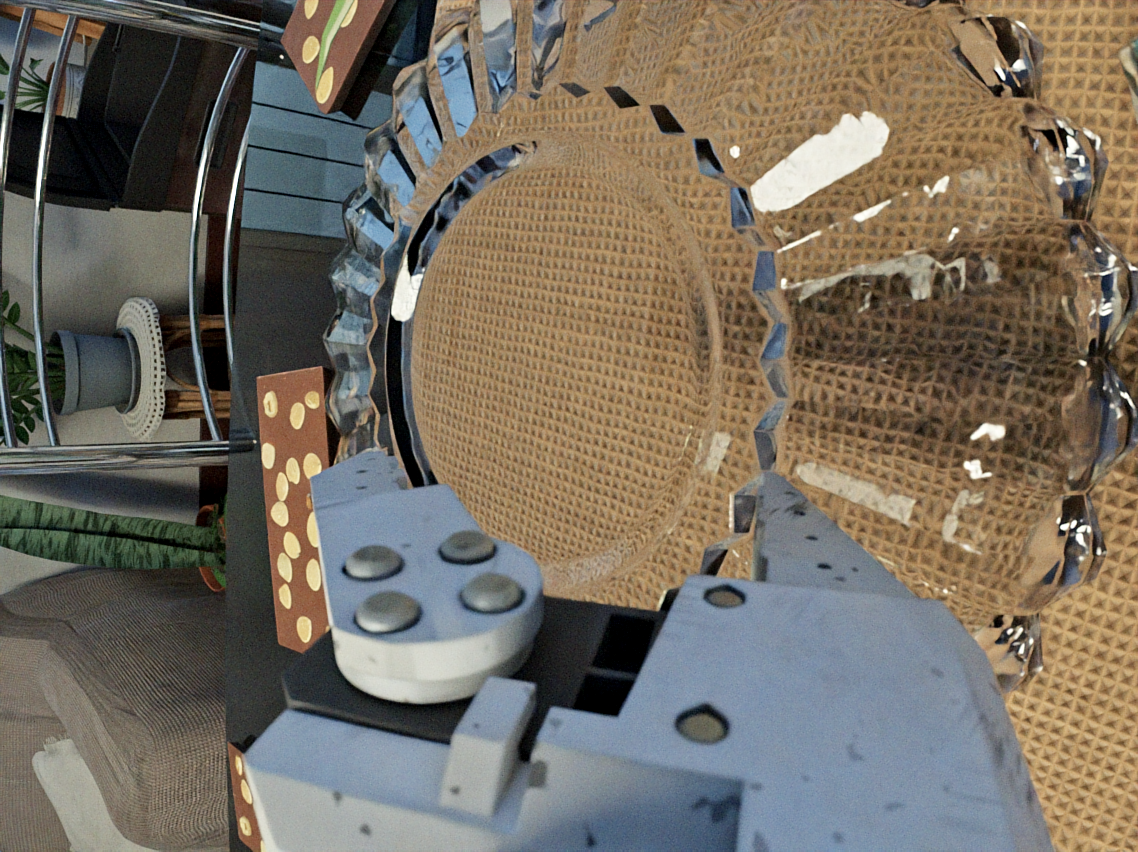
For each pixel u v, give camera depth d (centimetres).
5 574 178.9
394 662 6.5
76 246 179.1
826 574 9.6
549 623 8.1
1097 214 16.7
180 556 179.9
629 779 5.5
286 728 6.6
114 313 189.4
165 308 199.2
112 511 197.7
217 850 135.9
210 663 154.6
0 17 154.6
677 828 5.3
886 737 5.7
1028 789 5.6
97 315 186.2
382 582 7.5
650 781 5.5
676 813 5.3
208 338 187.0
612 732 5.9
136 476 201.2
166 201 112.0
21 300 171.9
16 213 167.2
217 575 169.8
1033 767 18.1
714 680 6.5
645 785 5.5
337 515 9.0
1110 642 16.9
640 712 6.1
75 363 148.2
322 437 39.3
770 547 10.5
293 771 6.1
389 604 6.8
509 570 7.7
